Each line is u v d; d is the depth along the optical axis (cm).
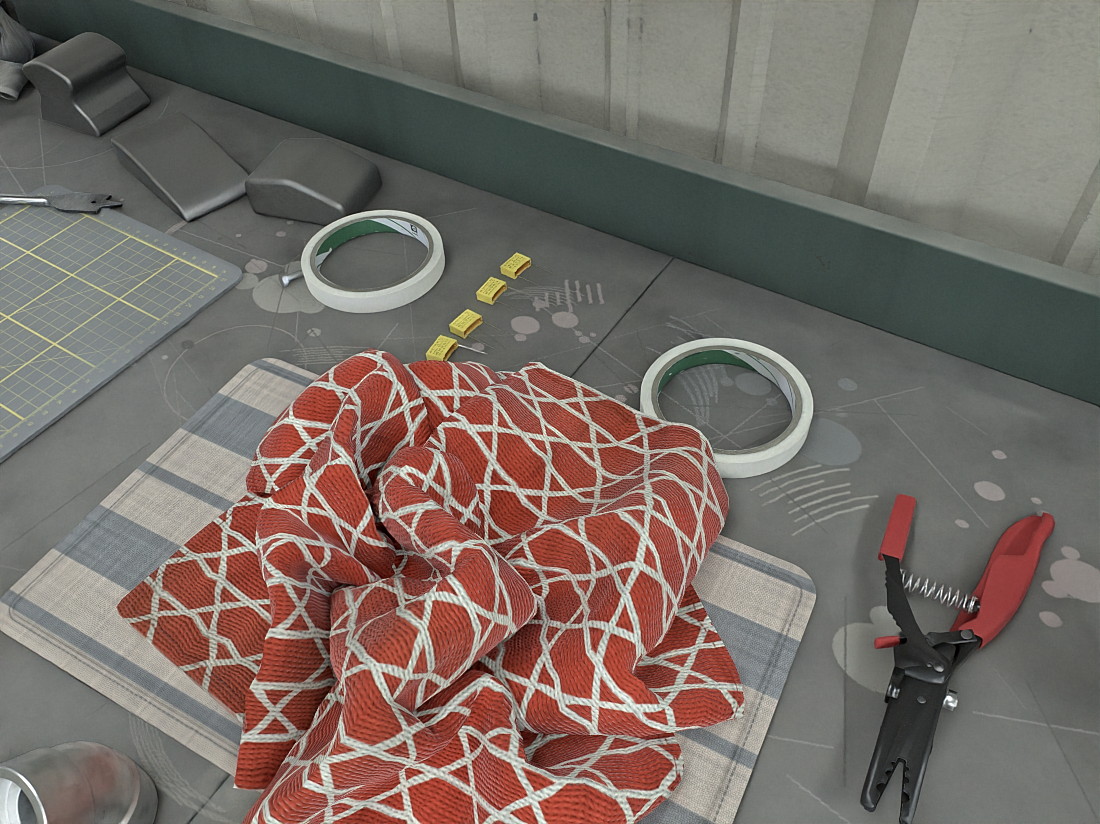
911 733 34.7
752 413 49.0
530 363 50.0
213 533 43.8
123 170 68.5
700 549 40.0
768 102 54.2
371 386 41.8
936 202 51.1
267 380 51.7
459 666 33.4
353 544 40.1
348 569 38.6
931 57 44.9
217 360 53.6
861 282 51.5
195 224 63.2
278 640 34.9
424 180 65.9
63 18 81.1
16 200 64.4
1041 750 36.0
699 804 34.7
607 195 58.1
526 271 58.2
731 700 36.5
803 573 41.6
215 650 39.6
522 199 62.9
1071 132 45.8
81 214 64.1
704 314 54.6
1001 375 50.2
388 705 30.7
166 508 45.6
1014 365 49.5
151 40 75.5
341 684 31.9
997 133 47.9
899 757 34.2
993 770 35.5
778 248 53.2
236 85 73.0
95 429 50.1
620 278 57.3
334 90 66.4
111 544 44.3
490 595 33.9
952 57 44.3
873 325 53.0
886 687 38.0
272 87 70.5
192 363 53.5
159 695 38.7
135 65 79.5
